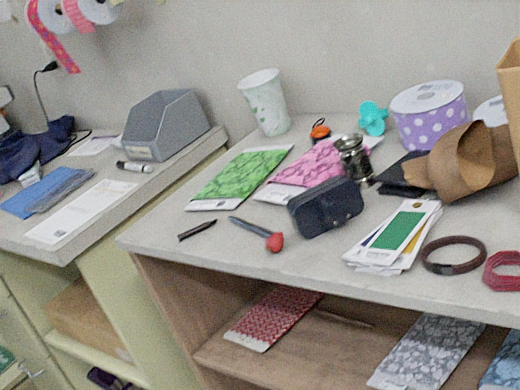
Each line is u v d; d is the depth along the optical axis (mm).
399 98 1042
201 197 1124
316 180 1005
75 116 1935
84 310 1652
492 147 893
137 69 1609
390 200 918
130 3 1486
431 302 711
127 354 1511
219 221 1052
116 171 1496
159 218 1143
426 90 1031
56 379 1881
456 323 1034
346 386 1026
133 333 1389
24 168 1630
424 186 873
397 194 913
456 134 850
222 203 1086
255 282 1342
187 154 1436
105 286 1337
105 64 1685
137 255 1146
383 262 769
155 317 1425
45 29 1501
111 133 1775
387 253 781
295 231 940
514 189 828
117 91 1718
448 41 1033
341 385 1032
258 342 1191
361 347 1092
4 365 2306
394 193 917
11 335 1941
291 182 1028
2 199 1631
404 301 739
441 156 832
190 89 1478
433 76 1087
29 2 1514
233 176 1151
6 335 1986
